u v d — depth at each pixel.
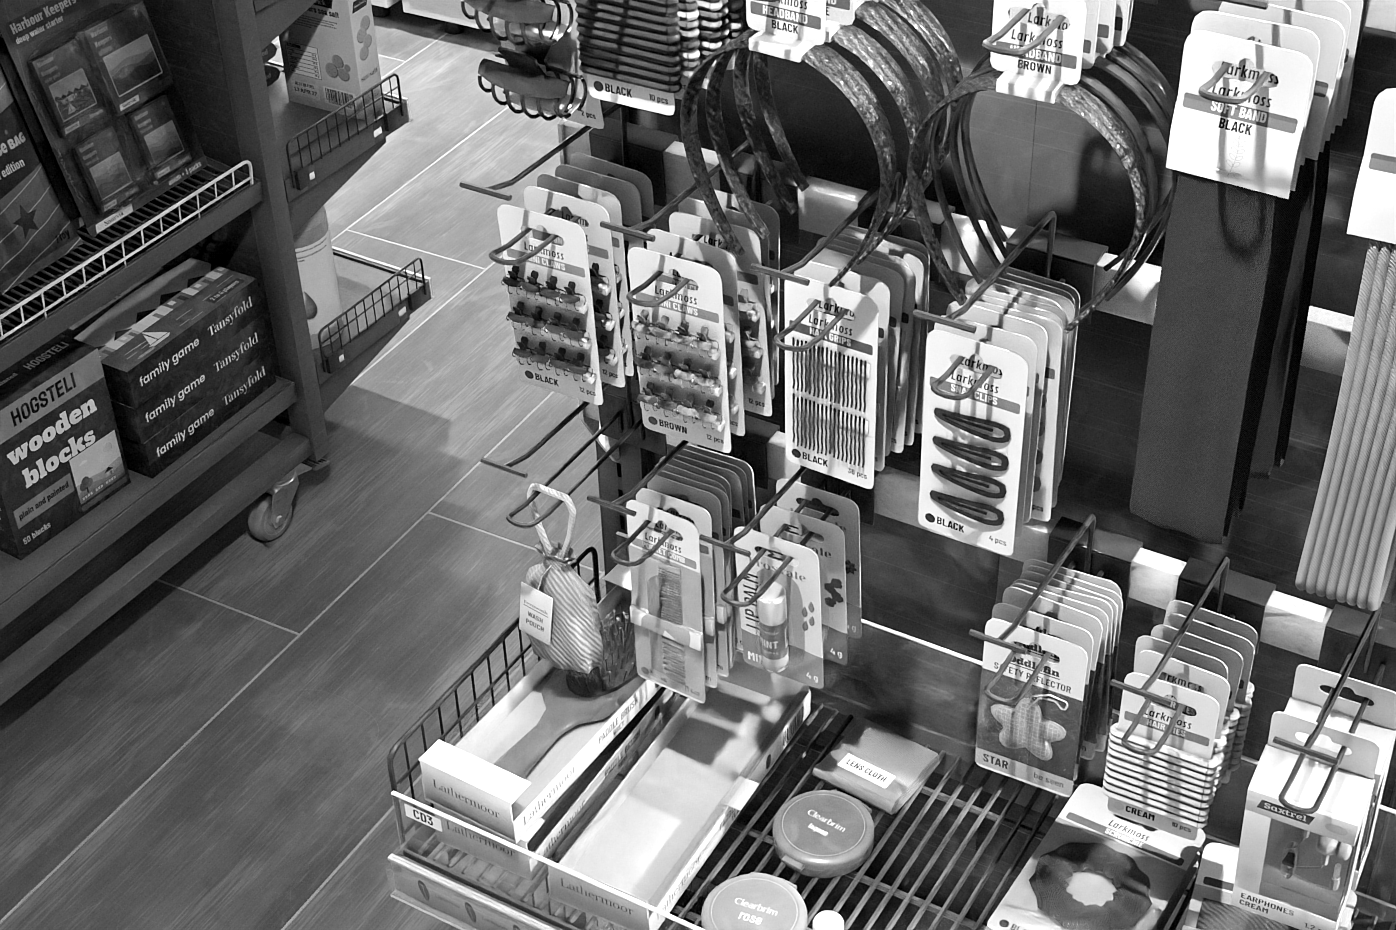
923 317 1.028
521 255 1.230
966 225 1.175
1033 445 1.140
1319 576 1.014
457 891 1.365
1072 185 1.174
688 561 1.305
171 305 2.702
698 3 1.110
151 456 2.670
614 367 1.283
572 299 1.217
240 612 2.813
